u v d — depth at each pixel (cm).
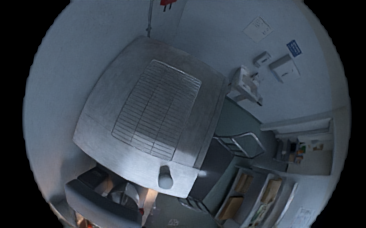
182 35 106.5
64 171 19.7
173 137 42.6
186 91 47.7
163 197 139.0
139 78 40.2
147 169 37.0
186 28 94.1
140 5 25.9
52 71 8.1
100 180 37.6
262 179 151.7
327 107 49.0
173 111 44.3
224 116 198.6
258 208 93.5
